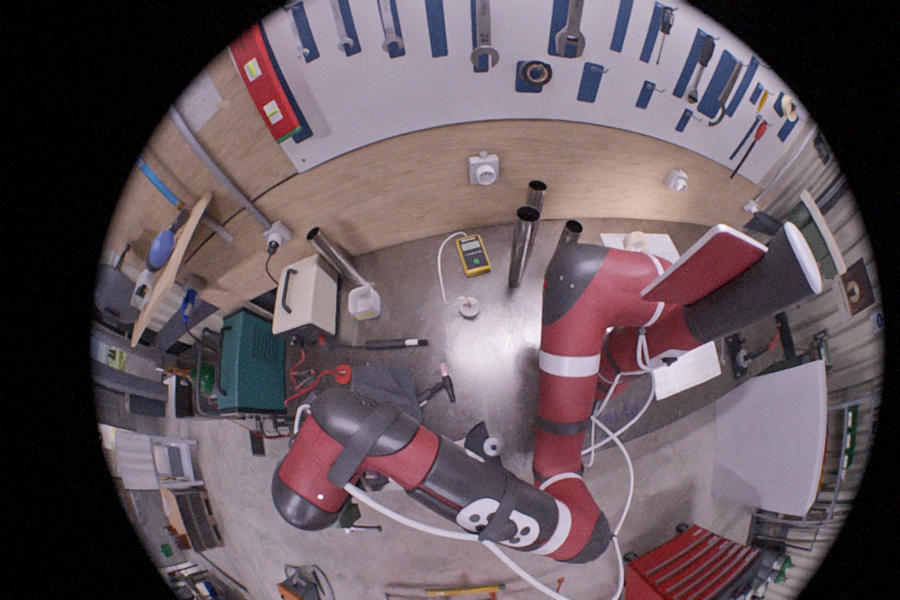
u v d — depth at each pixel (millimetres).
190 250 331
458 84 283
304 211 493
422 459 205
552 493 381
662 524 1248
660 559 922
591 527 274
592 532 268
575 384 360
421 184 551
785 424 681
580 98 321
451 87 288
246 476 1325
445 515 208
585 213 770
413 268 745
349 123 302
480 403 643
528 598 1145
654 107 300
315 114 244
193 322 650
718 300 210
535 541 233
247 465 1355
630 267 310
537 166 551
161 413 1270
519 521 222
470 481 216
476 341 684
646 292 264
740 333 683
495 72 263
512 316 701
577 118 379
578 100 328
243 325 686
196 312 608
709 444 1383
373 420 197
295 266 596
